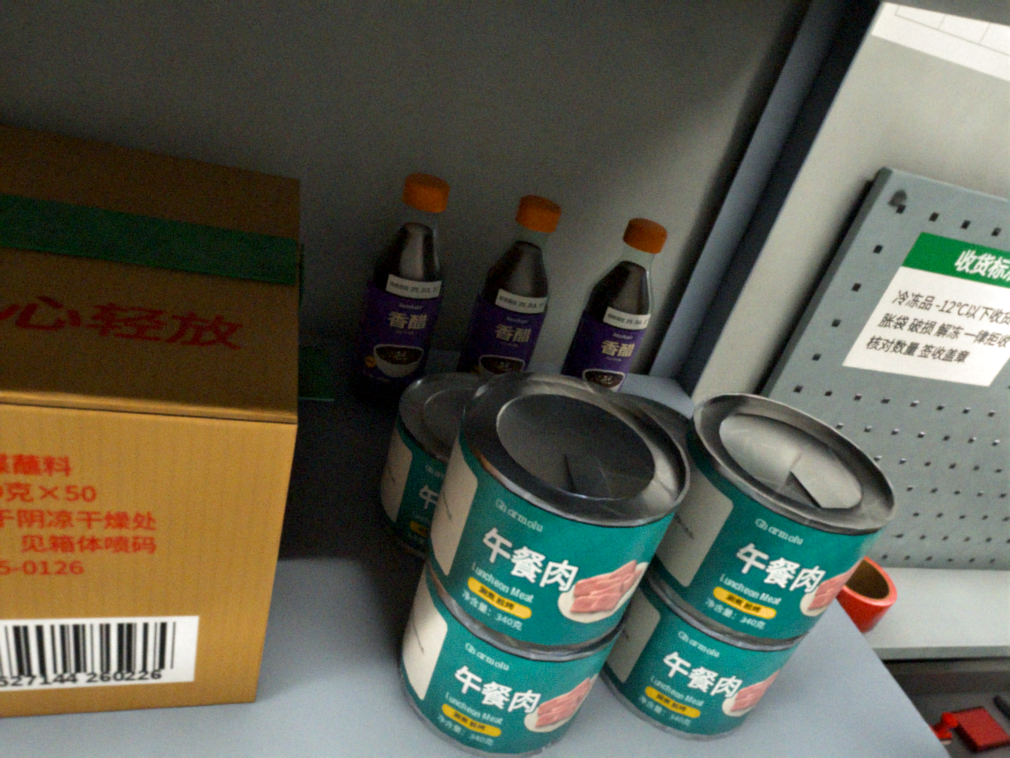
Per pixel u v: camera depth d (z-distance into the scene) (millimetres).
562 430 301
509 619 282
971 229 676
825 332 707
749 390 766
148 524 248
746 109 589
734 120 592
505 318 510
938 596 941
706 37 549
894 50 589
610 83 552
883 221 649
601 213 612
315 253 575
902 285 695
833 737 388
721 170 614
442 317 633
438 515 304
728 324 709
